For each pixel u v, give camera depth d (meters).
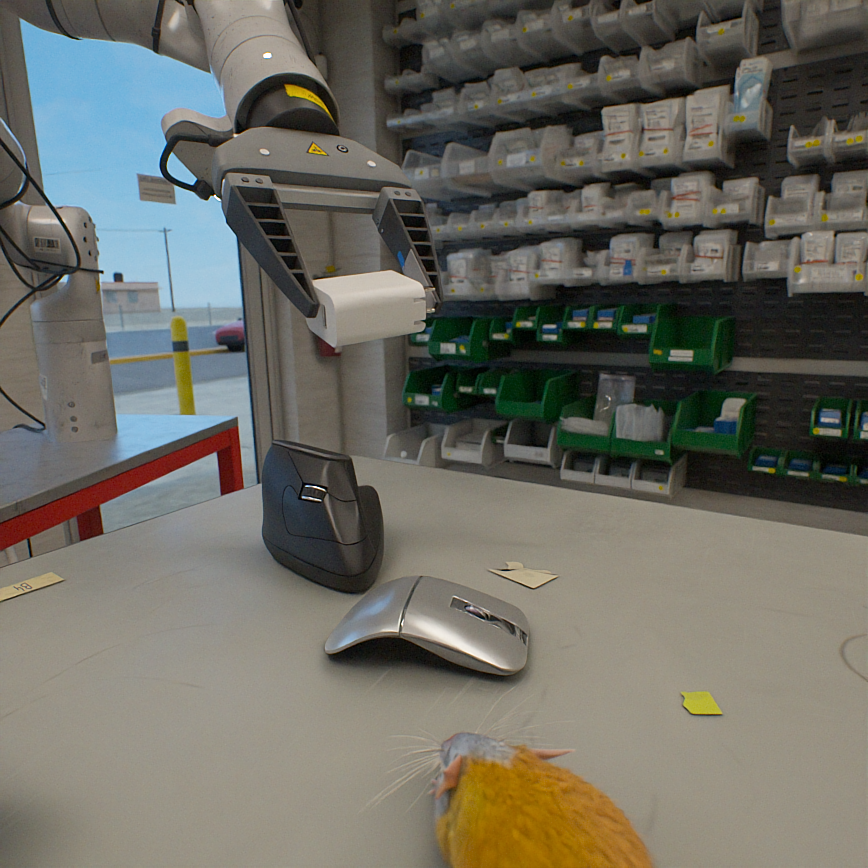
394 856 0.200
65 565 0.426
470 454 2.828
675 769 0.233
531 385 2.829
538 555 0.425
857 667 0.293
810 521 2.374
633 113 2.250
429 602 0.304
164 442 0.908
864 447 2.231
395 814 0.216
